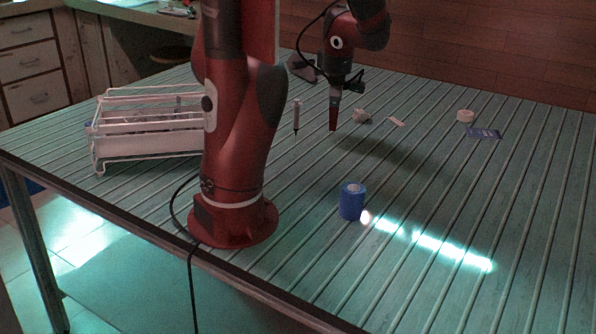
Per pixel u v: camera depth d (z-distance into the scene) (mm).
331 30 1224
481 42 1745
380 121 1554
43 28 3124
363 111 1516
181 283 1756
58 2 3105
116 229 2389
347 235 1040
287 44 2221
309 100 1694
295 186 1206
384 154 1361
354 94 1752
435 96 1752
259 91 903
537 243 1030
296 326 1595
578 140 1464
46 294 1684
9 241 2293
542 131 1514
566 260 984
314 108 1634
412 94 1764
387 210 1124
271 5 756
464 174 1274
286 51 2192
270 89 907
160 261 1856
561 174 1285
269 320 1615
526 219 1105
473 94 1777
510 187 1223
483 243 1026
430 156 1357
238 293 1719
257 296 971
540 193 1202
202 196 1013
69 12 3228
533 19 1621
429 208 1135
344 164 1307
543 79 1682
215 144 927
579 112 1651
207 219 1007
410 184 1226
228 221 996
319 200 1154
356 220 1086
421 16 1825
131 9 2780
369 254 988
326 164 1305
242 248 994
